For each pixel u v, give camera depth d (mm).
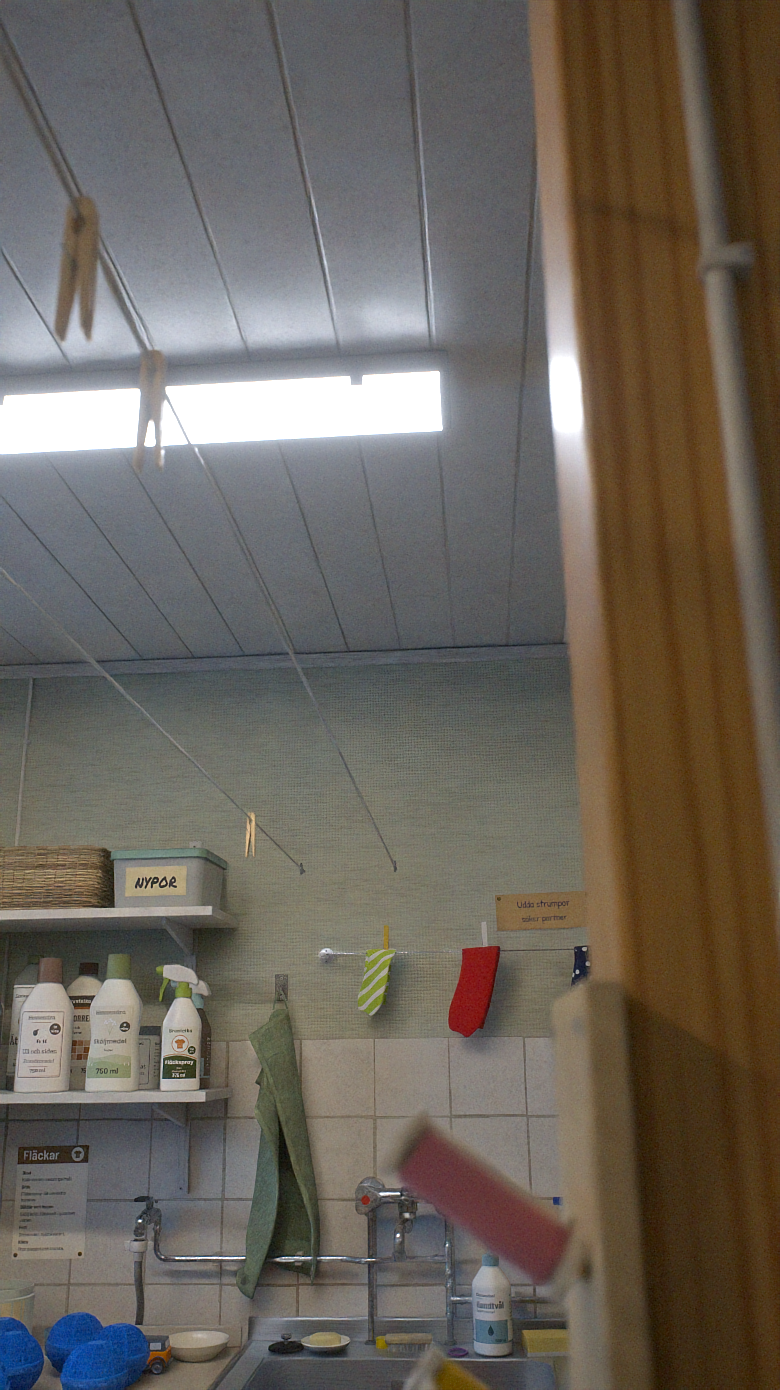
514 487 1823
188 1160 2257
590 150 395
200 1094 2064
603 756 334
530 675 2515
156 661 2584
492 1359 1999
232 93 1068
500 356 1478
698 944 312
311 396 1456
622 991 289
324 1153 2251
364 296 1357
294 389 1462
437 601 2282
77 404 1482
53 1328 1959
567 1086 351
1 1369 1702
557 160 412
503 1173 340
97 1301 2203
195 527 1948
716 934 312
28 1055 2138
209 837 2464
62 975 2214
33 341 1435
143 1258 2220
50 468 1746
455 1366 362
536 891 2372
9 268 1302
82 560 2071
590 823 379
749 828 320
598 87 403
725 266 366
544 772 2447
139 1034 2243
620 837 323
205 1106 2296
